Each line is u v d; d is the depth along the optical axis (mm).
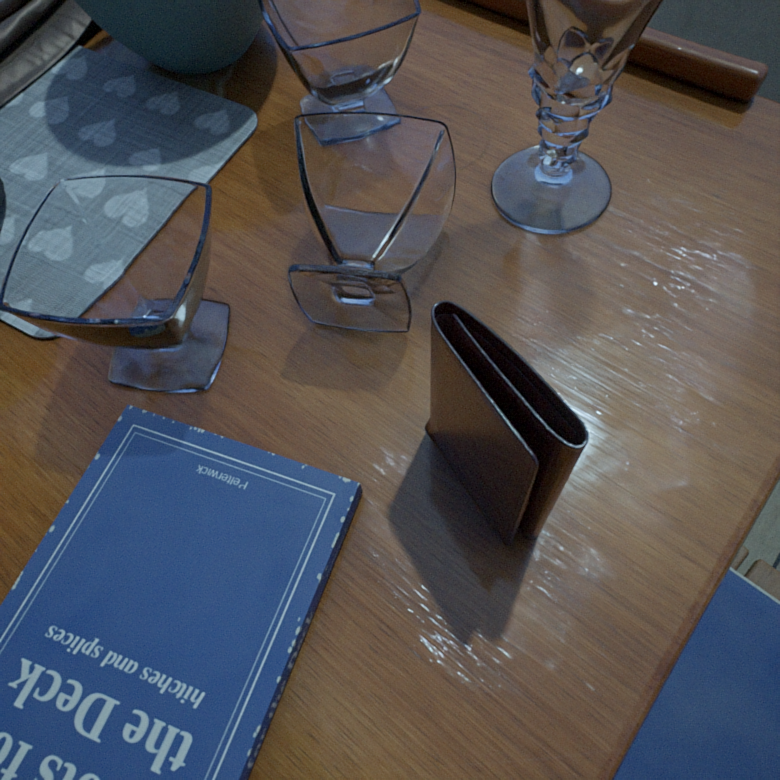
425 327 396
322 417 371
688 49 465
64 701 294
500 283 408
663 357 373
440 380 293
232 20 473
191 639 302
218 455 347
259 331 404
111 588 317
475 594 318
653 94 478
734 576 536
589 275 405
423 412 368
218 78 528
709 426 351
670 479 338
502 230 428
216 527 327
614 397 363
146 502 337
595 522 330
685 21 1294
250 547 321
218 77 528
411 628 313
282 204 455
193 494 337
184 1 440
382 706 297
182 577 316
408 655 307
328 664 308
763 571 576
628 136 460
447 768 284
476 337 273
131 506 336
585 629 306
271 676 292
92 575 320
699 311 386
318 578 311
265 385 385
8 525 355
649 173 442
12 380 401
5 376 402
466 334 264
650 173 442
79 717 290
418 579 323
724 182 432
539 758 283
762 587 570
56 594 317
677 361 371
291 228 444
